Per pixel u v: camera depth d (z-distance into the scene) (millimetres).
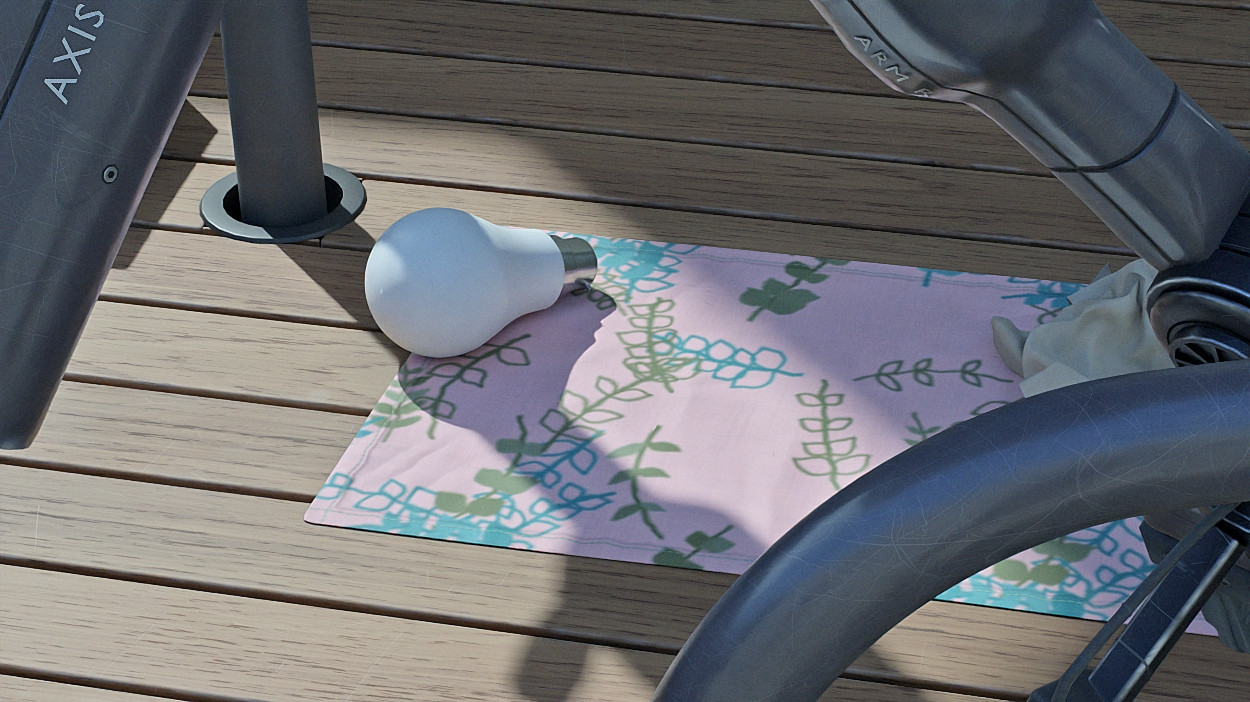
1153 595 816
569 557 1158
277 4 1328
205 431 1240
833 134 1433
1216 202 747
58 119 657
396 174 1415
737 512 1178
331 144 1442
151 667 1111
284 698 1093
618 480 1199
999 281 1315
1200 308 748
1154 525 863
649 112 1458
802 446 1214
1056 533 575
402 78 1496
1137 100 734
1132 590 1128
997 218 1362
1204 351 757
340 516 1185
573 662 1104
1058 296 1303
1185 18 1522
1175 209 741
